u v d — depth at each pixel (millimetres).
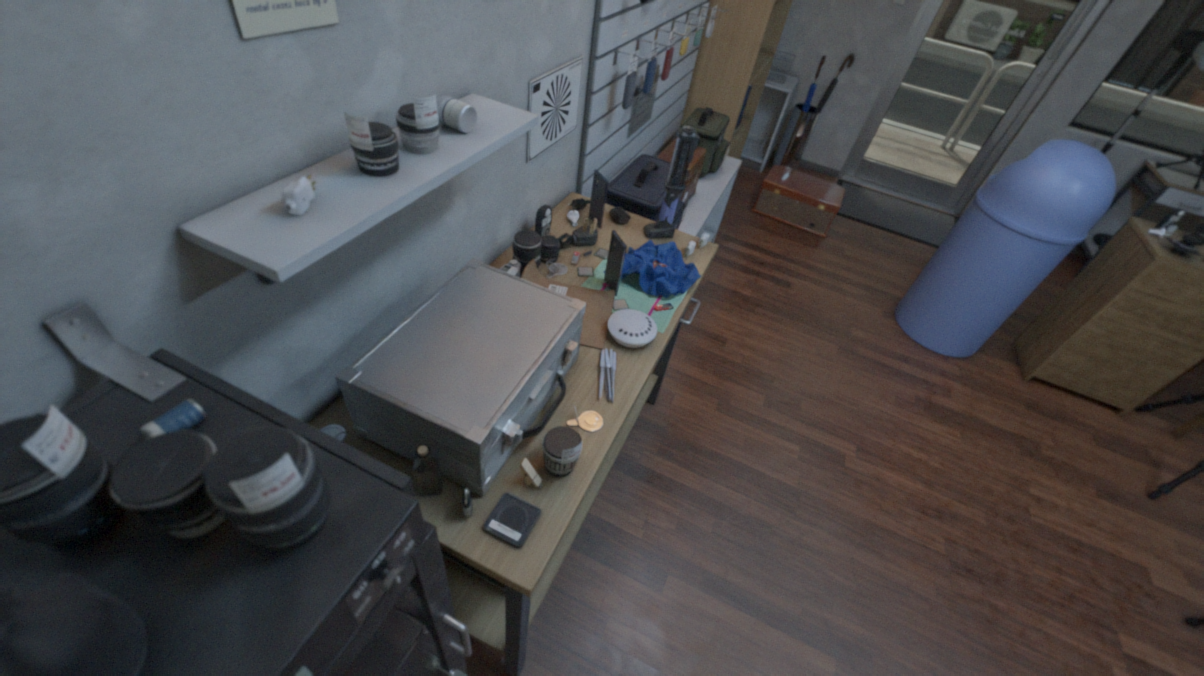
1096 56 3103
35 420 416
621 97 1795
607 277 1407
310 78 722
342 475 537
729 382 2332
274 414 576
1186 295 2134
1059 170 2086
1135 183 3389
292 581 460
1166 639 1763
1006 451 2277
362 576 476
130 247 597
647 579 1654
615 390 1156
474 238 1298
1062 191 2083
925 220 3796
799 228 3430
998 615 1737
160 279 641
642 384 1181
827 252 3274
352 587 468
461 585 1394
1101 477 2248
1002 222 2249
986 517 2012
